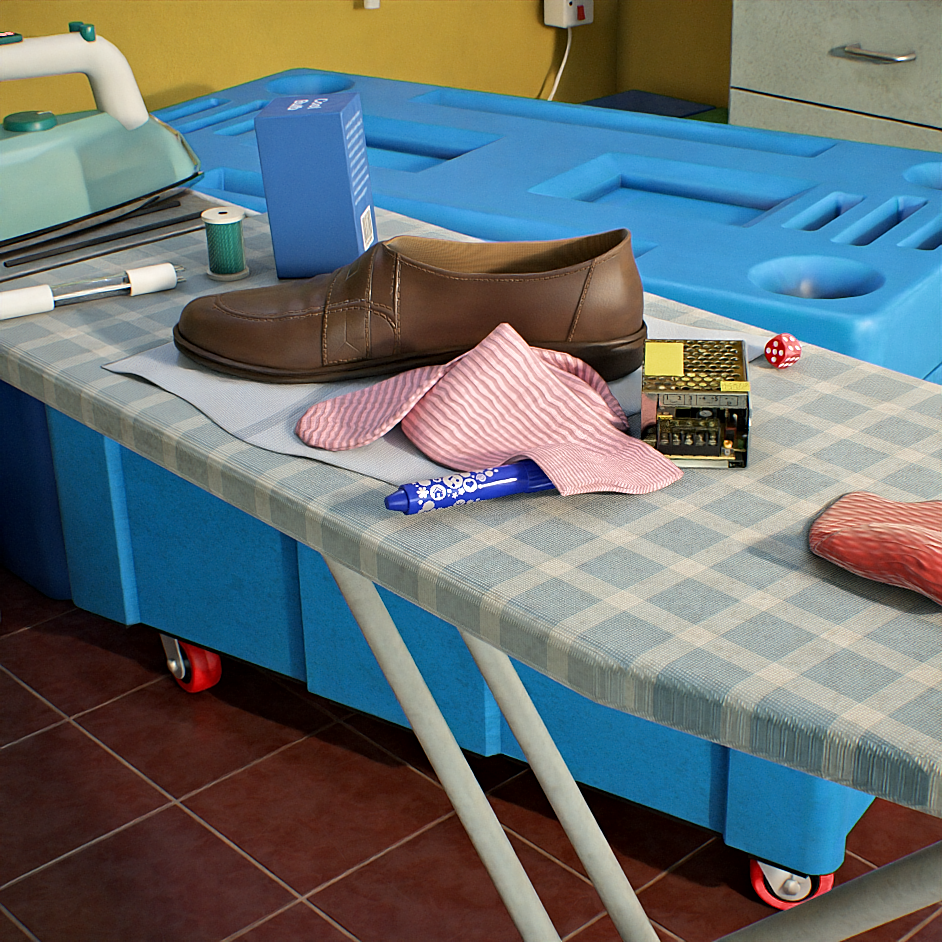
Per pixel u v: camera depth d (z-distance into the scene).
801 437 0.969
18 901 1.981
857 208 1.790
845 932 0.961
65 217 1.353
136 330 1.144
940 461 0.937
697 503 0.897
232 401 1.030
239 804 2.139
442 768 1.151
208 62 2.885
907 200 1.826
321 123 1.175
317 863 2.032
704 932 1.909
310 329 1.042
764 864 1.901
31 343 1.126
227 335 1.053
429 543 0.864
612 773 1.887
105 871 2.027
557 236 1.754
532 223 1.773
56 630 2.529
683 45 3.401
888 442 0.960
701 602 0.805
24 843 2.078
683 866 2.012
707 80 3.384
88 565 2.248
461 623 0.836
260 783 2.177
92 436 2.145
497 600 0.815
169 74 2.841
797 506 0.892
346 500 0.909
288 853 2.050
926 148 2.357
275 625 2.108
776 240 1.701
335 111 1.173
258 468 0.947
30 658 2.460
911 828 2.068
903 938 1.896
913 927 1.910
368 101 2.255
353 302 1.040
